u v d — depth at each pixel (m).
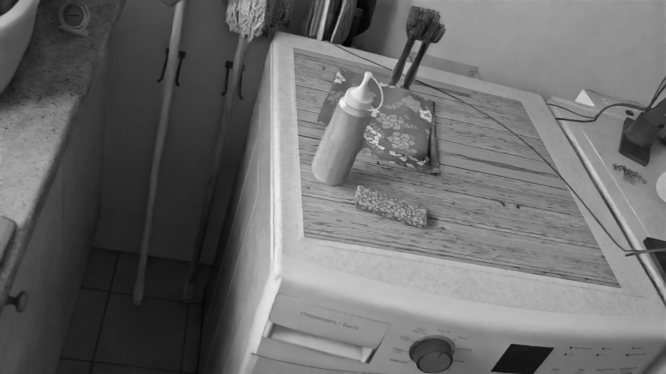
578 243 1.028
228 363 1.102
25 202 0.829
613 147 1.350
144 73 1.514
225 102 1.449
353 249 0.866
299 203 0.906
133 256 1.974
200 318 1.872
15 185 0.846
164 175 1.754
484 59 1.519
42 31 1.140
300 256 0.829
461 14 1.430
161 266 1.976
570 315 0.892
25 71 1.038
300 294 0.810
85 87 1.060
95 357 1.681
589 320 0.896
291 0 1.299
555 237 1.022
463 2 1.409
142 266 1.736
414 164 1.051
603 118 1.452
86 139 1.349
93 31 1.188
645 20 1.455
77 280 1.595
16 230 0.790
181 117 1.613
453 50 1.498
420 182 1.029
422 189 1.016
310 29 1.357
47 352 1.307
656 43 1.500
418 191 1.009
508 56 1.515
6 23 0.826
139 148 1.681
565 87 1.586
